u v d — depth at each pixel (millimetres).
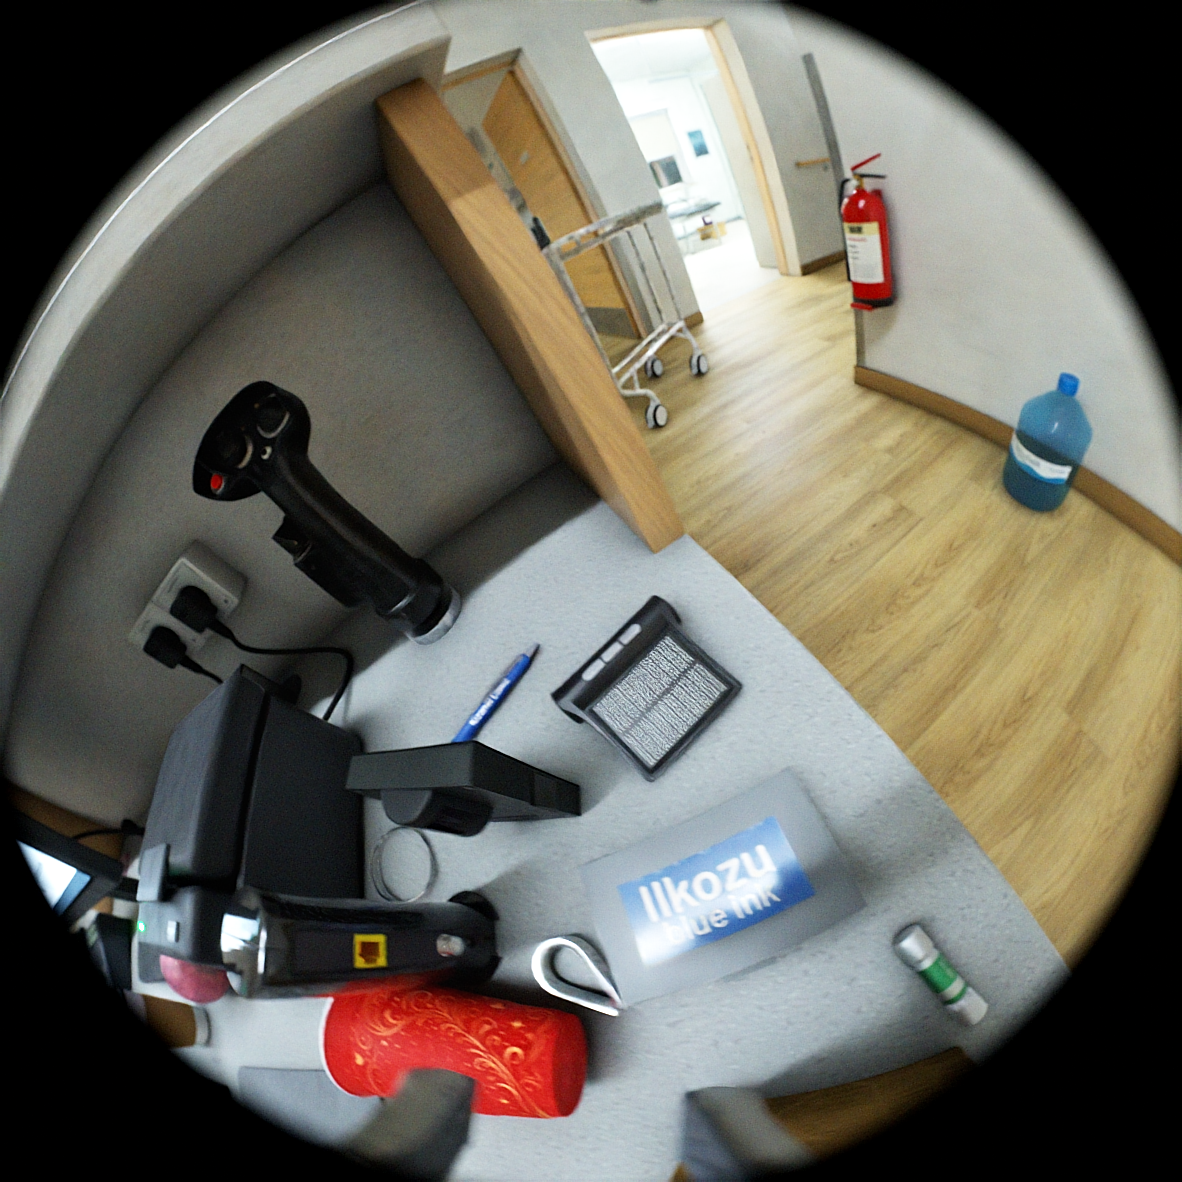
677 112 3859
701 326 2369
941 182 509
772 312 2120
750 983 114
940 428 1057
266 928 78
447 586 352
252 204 115
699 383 1870
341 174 152
